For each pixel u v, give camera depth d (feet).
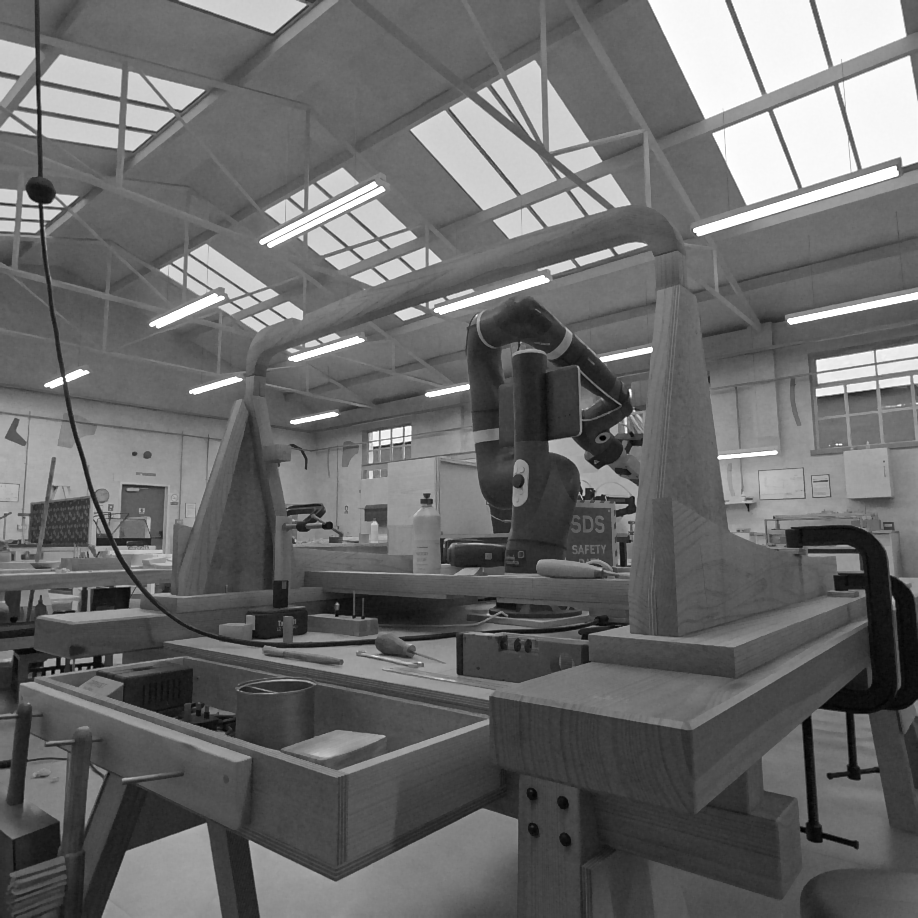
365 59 23.398
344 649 3.635
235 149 28.633
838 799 6.622
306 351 30.404
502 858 5.451
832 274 29.015
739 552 2.747
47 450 39.129
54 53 19.027
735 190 25.747
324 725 2.940
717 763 1.584
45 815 2.698
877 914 2.022
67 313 40.610
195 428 46.420
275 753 2.000
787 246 27.969
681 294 2.685
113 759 2.490
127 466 42.611
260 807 1.990
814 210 25.388
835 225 26.446
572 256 3.188
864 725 9.256
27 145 25.023
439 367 43.605
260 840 1.976
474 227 29.737
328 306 4.262
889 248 26.767
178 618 3.839
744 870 1.838
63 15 18.258
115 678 3.167
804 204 17.378
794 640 2.509
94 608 14.431
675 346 2.590
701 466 2.696
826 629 2.930
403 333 39.383
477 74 23.012
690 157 24.712
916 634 3.502
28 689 3.091
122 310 43.200
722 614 2.530
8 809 2.780
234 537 4.635
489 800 2.272
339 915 4.635
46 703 2.941
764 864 1.807
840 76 20.382
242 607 4.449
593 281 32.470
